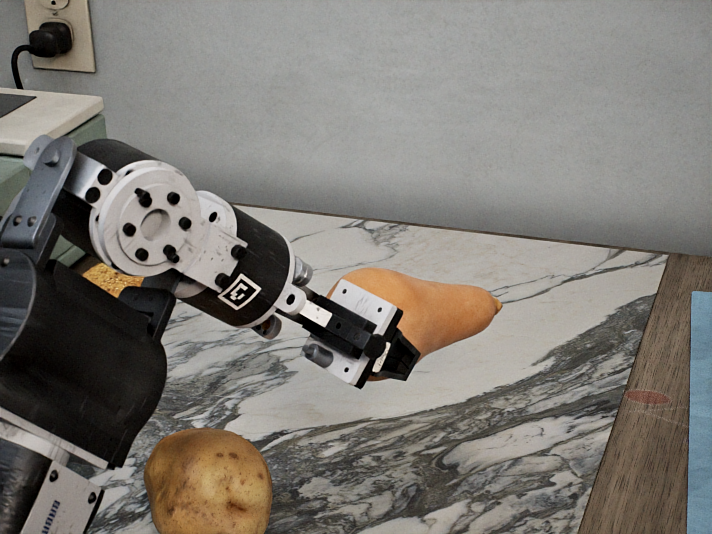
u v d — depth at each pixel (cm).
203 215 67.6
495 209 122.0
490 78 117.0
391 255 116.2
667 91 112.1
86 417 60.4
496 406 92.9
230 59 124.9
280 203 129.6
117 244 61.4
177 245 63.2
